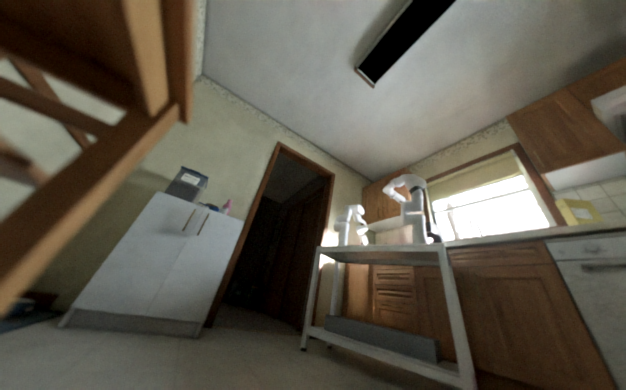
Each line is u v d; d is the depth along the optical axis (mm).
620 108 1118
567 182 1374
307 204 3548
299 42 1738
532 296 997
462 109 1999
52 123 893
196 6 1501
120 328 962
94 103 1052
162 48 361
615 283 814
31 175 358
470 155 2149
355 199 2916
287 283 2883
